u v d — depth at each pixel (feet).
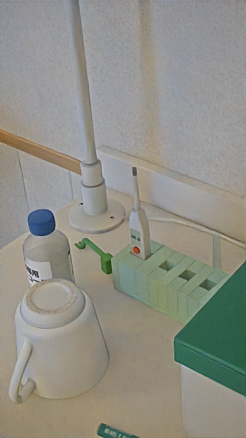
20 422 1.909
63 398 1.961
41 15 2.676
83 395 1.969
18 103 3.068
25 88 2.978
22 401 1.927
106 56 2.546
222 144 2.377
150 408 1.913
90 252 2.504
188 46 2.265
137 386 1.980
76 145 2.934
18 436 1.872
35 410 1.939
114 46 2.493
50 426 1.890
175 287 2.117
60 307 1.879
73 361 1.910
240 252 2.435
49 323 1.861
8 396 1.988
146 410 1.908
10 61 2.955
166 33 2.301
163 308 2.196
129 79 2.525
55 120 2.947
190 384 1.681
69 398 1.964
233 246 2.466
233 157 2.372
